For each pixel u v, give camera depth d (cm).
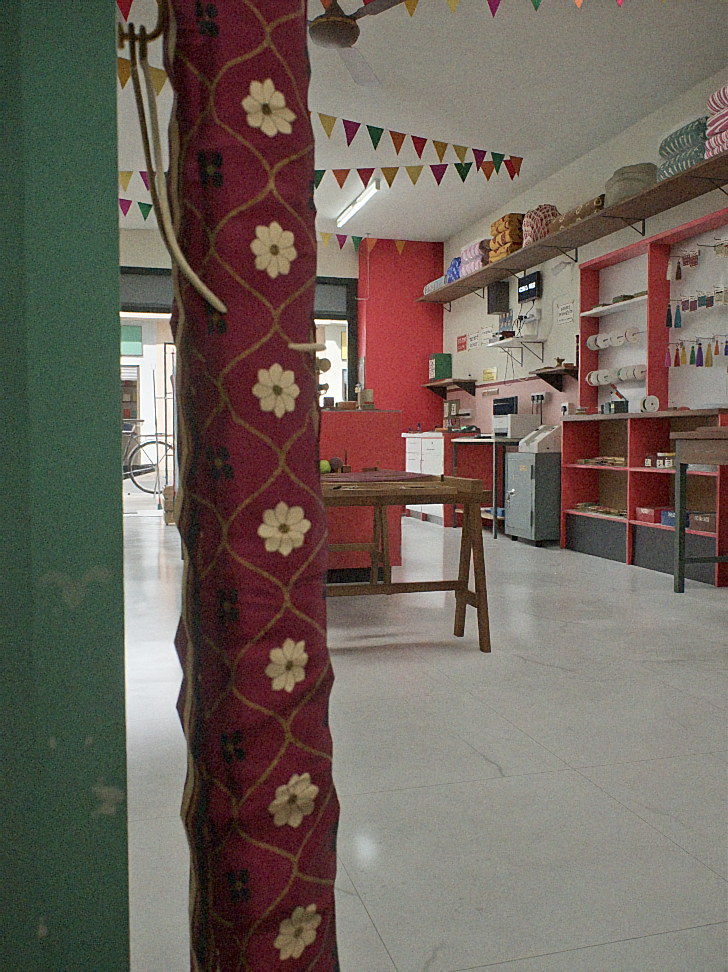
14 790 39.2
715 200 466.4
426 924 130.4
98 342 48.2
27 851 43.8
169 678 265.2
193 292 49.5
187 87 48.8
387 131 551.7
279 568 51.8
